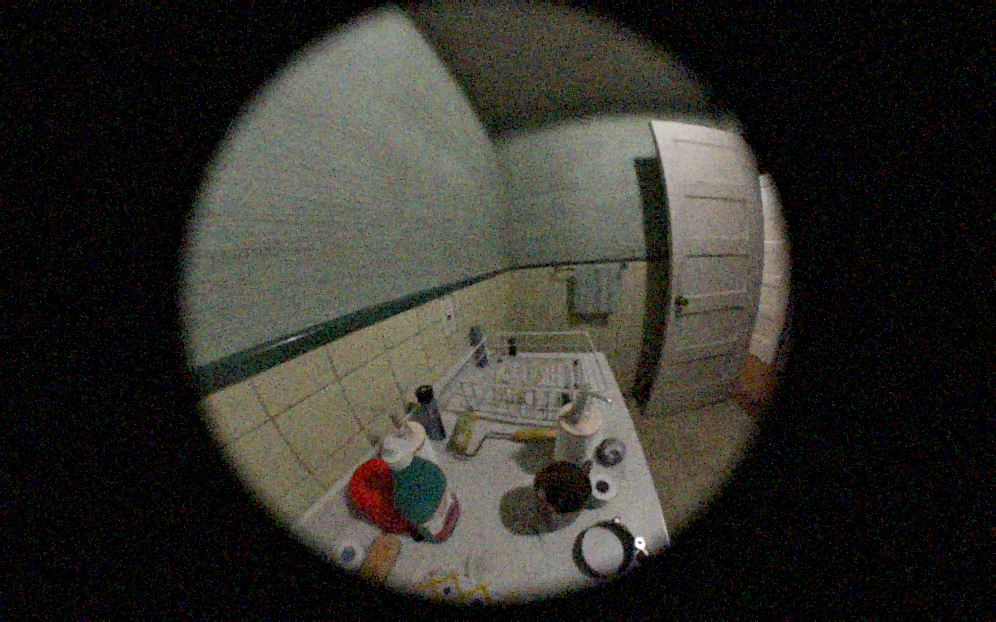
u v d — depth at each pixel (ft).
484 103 3.069
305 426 0.536
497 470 0.877
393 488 0.424
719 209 1.966
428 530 0.440
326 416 0.642
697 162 1.910
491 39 1.528
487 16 1.128
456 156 2.104
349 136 0.772
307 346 0.620
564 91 2.648
